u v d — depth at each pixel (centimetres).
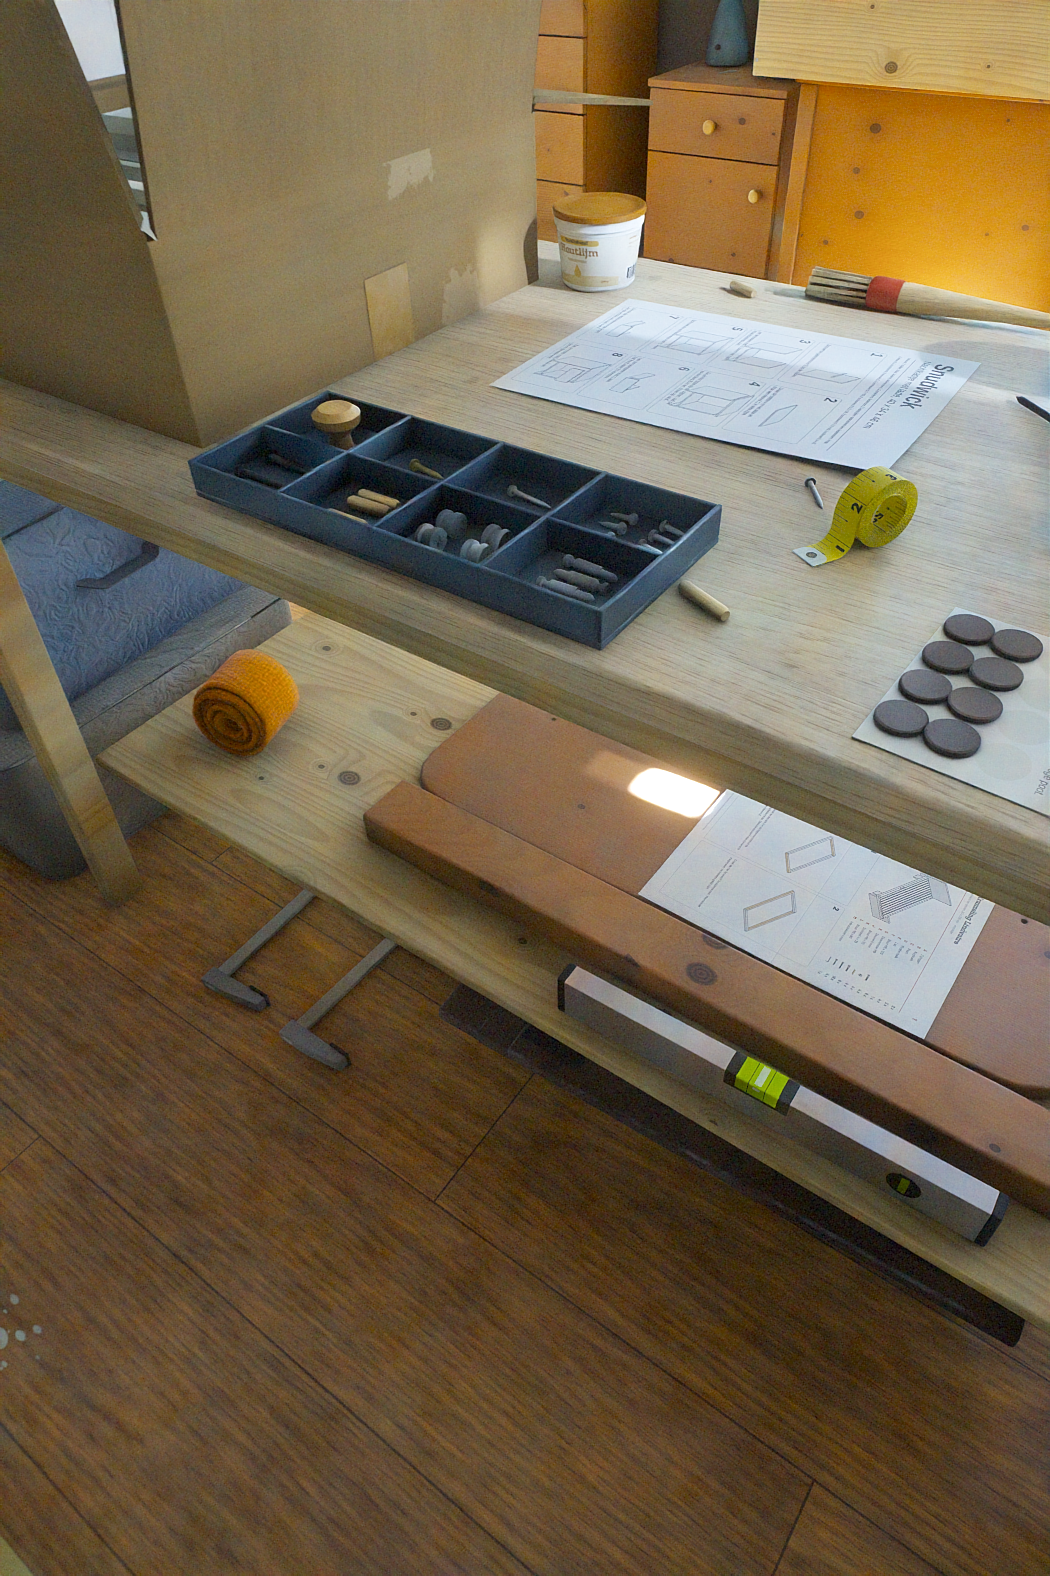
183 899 137.3
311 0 61.1
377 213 74.1
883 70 216.3
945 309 80.7
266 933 131.0
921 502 60.7
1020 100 212.9
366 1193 107.0
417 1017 122.5
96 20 183.2
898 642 50.7
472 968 100.6
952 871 50.7
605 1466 88.6
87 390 73.5
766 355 77.4
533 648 52.0
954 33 205.6
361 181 71.6
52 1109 115.2
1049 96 202.5
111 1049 120.7
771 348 78.4
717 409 70.8
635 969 95.8
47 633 126.2
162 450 69.3
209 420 68.8
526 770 118.0
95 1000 125.8
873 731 45.8
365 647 140.4
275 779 121.6
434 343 81.8
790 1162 85.2
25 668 110.2
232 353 68.2
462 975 100.2
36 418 73.8
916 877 104.1
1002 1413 90.5
